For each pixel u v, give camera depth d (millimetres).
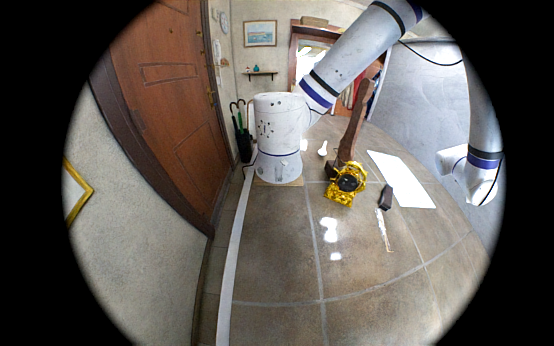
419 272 207
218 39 738
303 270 257
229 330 150
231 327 154
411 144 758
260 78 1438
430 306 125
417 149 703
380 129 1118
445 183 474
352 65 243
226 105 1270
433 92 444
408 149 796
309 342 138
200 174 861
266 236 318
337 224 347
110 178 214
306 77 326
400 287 194
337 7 676
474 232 225
